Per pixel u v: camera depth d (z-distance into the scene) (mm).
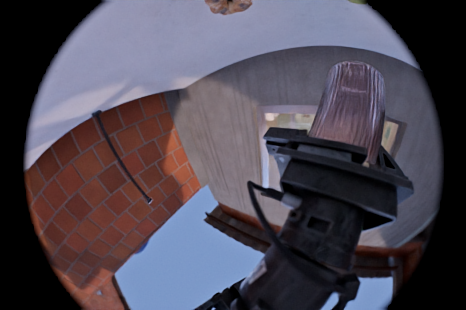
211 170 1368
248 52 346
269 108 643
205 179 1484
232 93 662
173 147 1030
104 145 486
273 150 105
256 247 1485
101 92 189
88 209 372
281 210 1072
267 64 445
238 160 1005
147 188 847
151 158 851
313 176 58
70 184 257
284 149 77
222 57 367
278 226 1350
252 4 81
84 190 359
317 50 270
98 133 429
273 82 494
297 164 68
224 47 278
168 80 457
